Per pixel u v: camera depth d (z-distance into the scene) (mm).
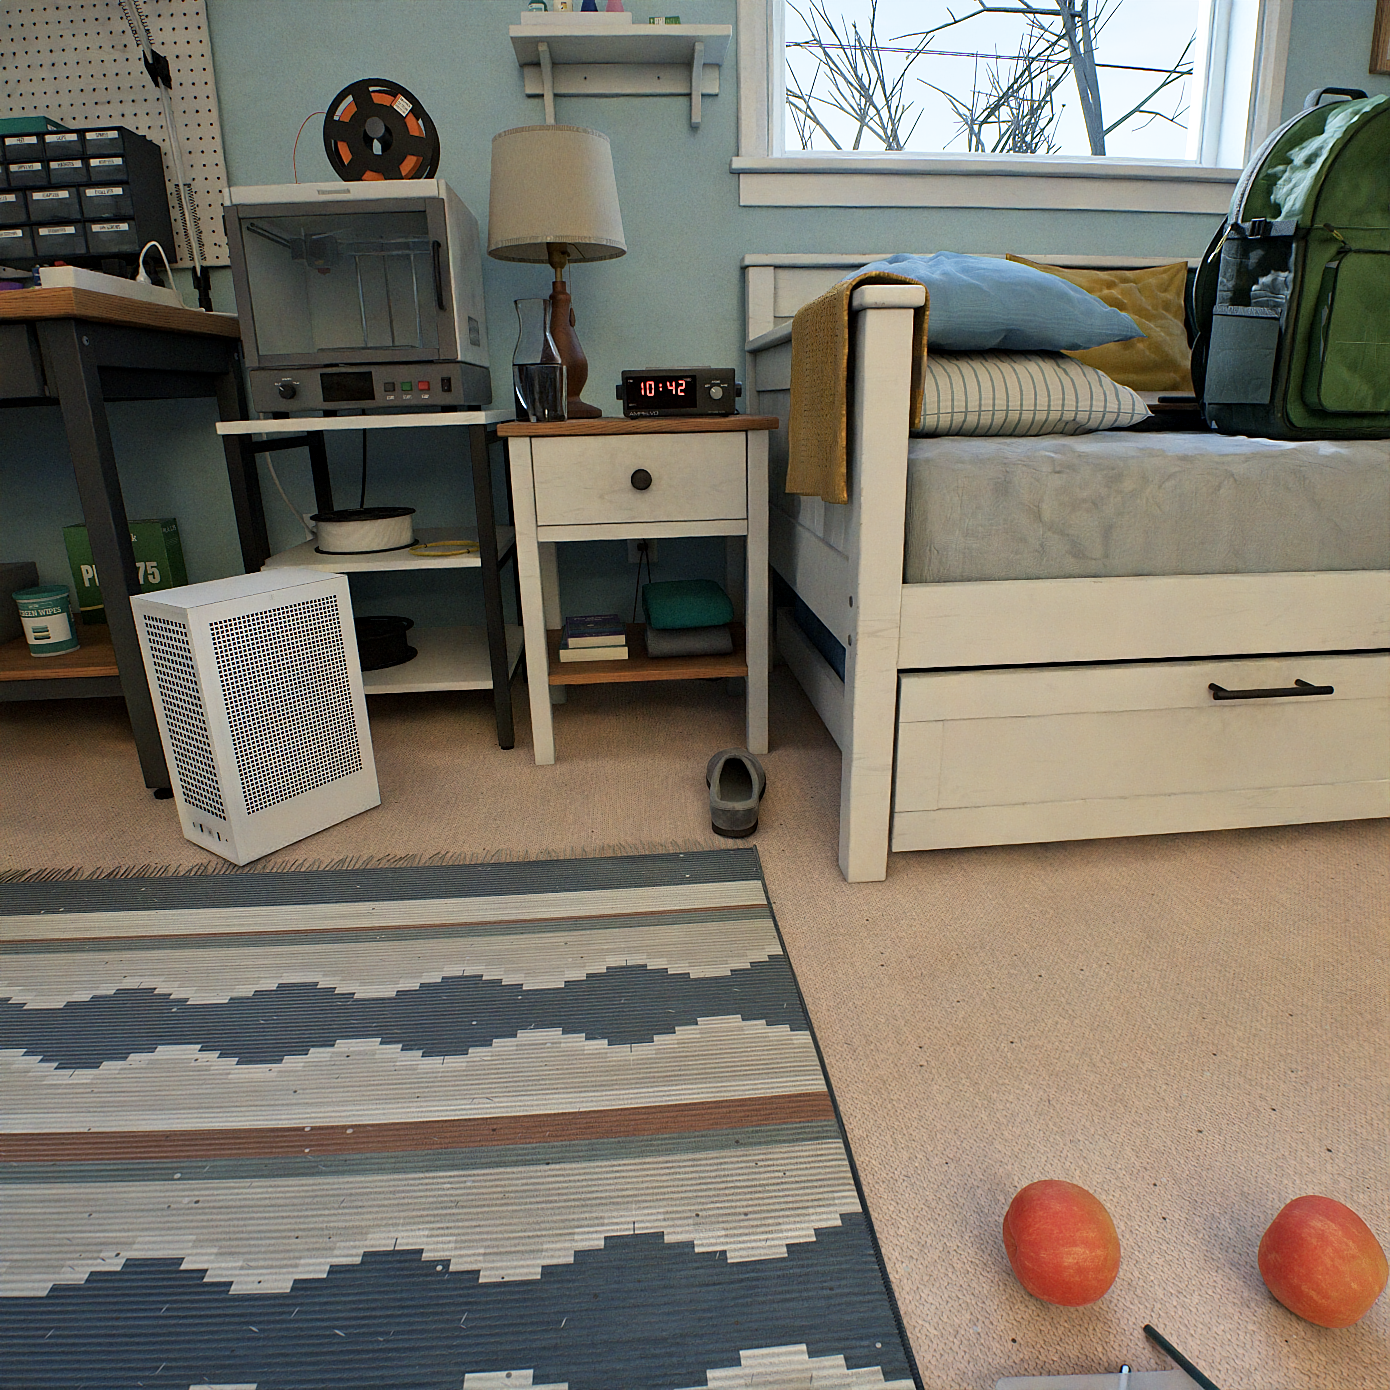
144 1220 698
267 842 1295
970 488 1079
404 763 1638
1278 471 1108
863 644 1092
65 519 1959
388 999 975
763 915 1122
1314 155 1129
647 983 995
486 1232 691
